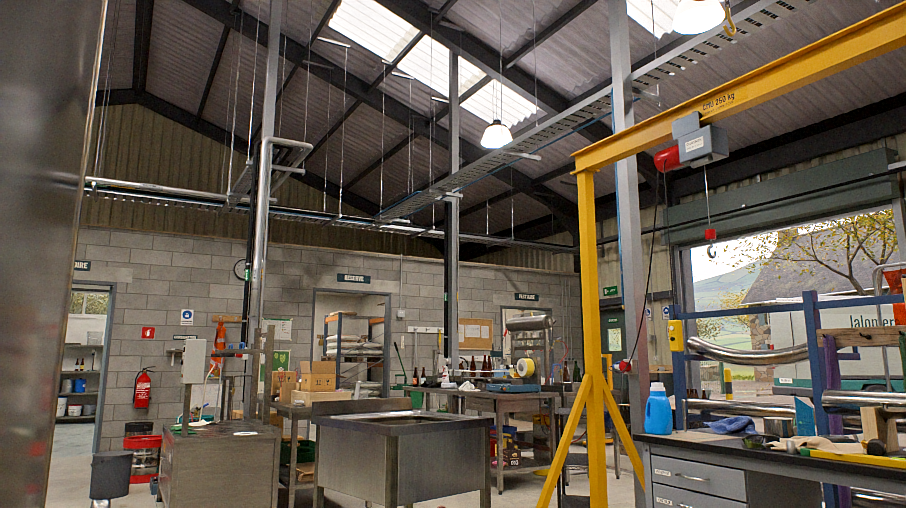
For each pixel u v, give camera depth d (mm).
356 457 2705
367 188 13979
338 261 8991
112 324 7362
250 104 11685
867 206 6931
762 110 7785
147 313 7582
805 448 2077
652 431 2657
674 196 9552
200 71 11073
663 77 4270
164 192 7218
